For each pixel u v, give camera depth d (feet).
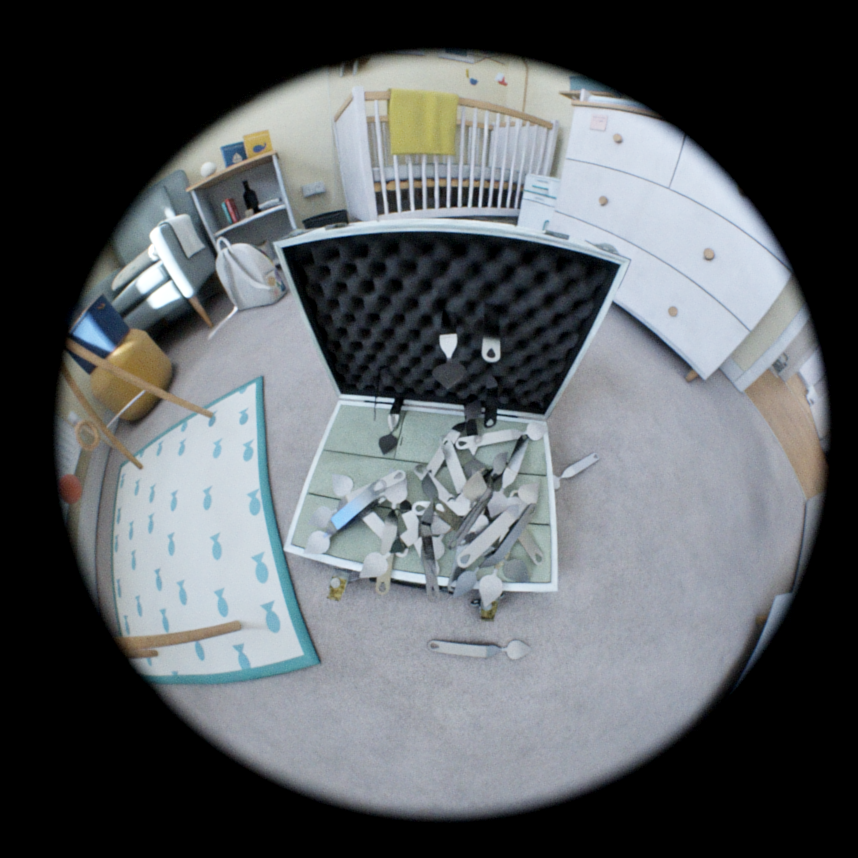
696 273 1.416
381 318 1.066
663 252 1.630
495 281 0.847
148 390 1.103
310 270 0.848
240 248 2.069
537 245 0.696
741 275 0.950
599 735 0.595
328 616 1.075
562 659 0.943
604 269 0.711
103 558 0.828
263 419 1.756
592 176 1.709
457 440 1.289
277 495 1.444
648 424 1.802
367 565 0.954
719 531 1.226
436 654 0.996
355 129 1.685
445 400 1.484
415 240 0.747
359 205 3.123
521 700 0.827
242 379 2.055
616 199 1.691
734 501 1.345
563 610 1.101
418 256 0.806
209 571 1.089
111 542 0.946
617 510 1.408
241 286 2.567
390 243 0.786
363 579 1.204
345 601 1.131
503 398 1.449
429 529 0.985
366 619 1.085
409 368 1.412
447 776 0.531
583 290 0.800
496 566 0.987
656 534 1.293
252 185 2.332
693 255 1.334
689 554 1.177
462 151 2.380
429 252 0.816
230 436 1.663
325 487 1.188
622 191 1.554
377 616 1.098
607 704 0.724
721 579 1.009
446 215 3.363
